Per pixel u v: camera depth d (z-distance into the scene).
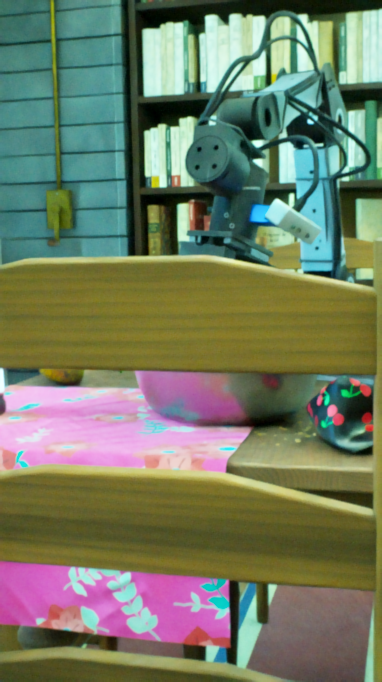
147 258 0.520
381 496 0.511
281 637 2.090
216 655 2.007
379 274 0.483
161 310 0.523
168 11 3.002
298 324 0.504
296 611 2.233
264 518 0.538
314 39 2.857
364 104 3.093
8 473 0.580
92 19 2.980
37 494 0.575
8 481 0.578
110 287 0.528
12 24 3.055
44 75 3.051
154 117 3.208
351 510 0.525
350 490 0.836
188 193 3.059
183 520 0.552
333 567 0.534
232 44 2.928
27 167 3.108
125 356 0.536
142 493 0.555
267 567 0.545
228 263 0.507
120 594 0.905
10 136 3.115
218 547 0.550
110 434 0.995
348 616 2.197
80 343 0.541
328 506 0.527
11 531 0.586
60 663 0.602
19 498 0.579
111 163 3.027
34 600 0.934
